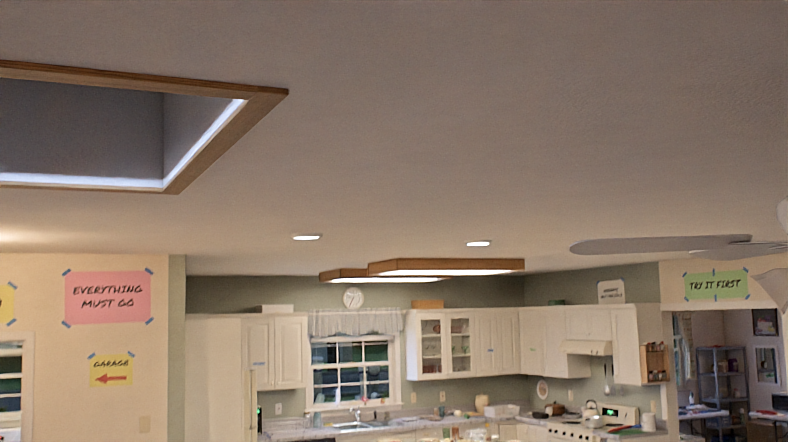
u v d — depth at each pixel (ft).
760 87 5.543
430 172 8.537
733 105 6.021
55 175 8.600
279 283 28.511
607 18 4.152
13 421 26.041
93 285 17.451
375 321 29.580
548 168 8.481
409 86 5.296
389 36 4.335
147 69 4.795
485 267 22.220
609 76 5.187
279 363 27.095
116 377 17.429
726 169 8.831
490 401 31.646
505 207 11.556
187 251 17.555
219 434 18.714
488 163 8.107
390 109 5.876
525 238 16.548
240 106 5.592
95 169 8.783
